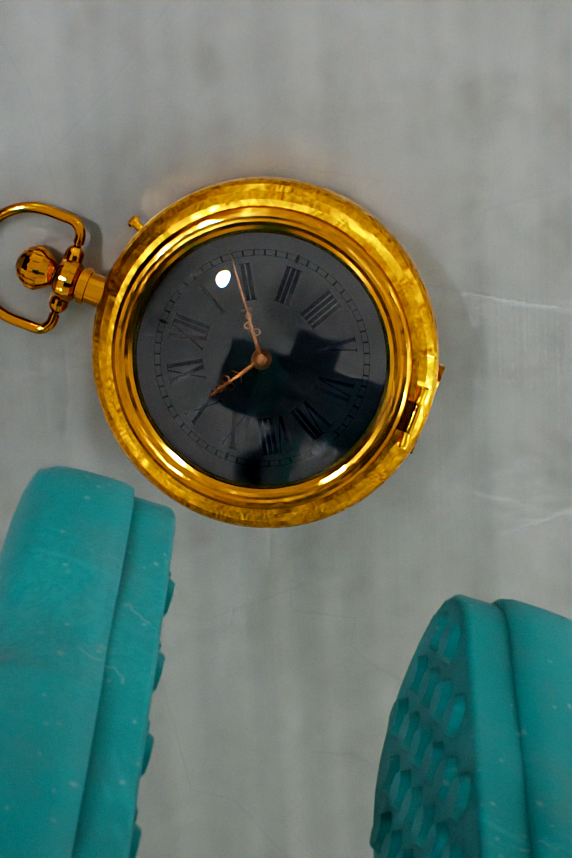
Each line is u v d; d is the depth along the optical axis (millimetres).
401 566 204
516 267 196
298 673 207
